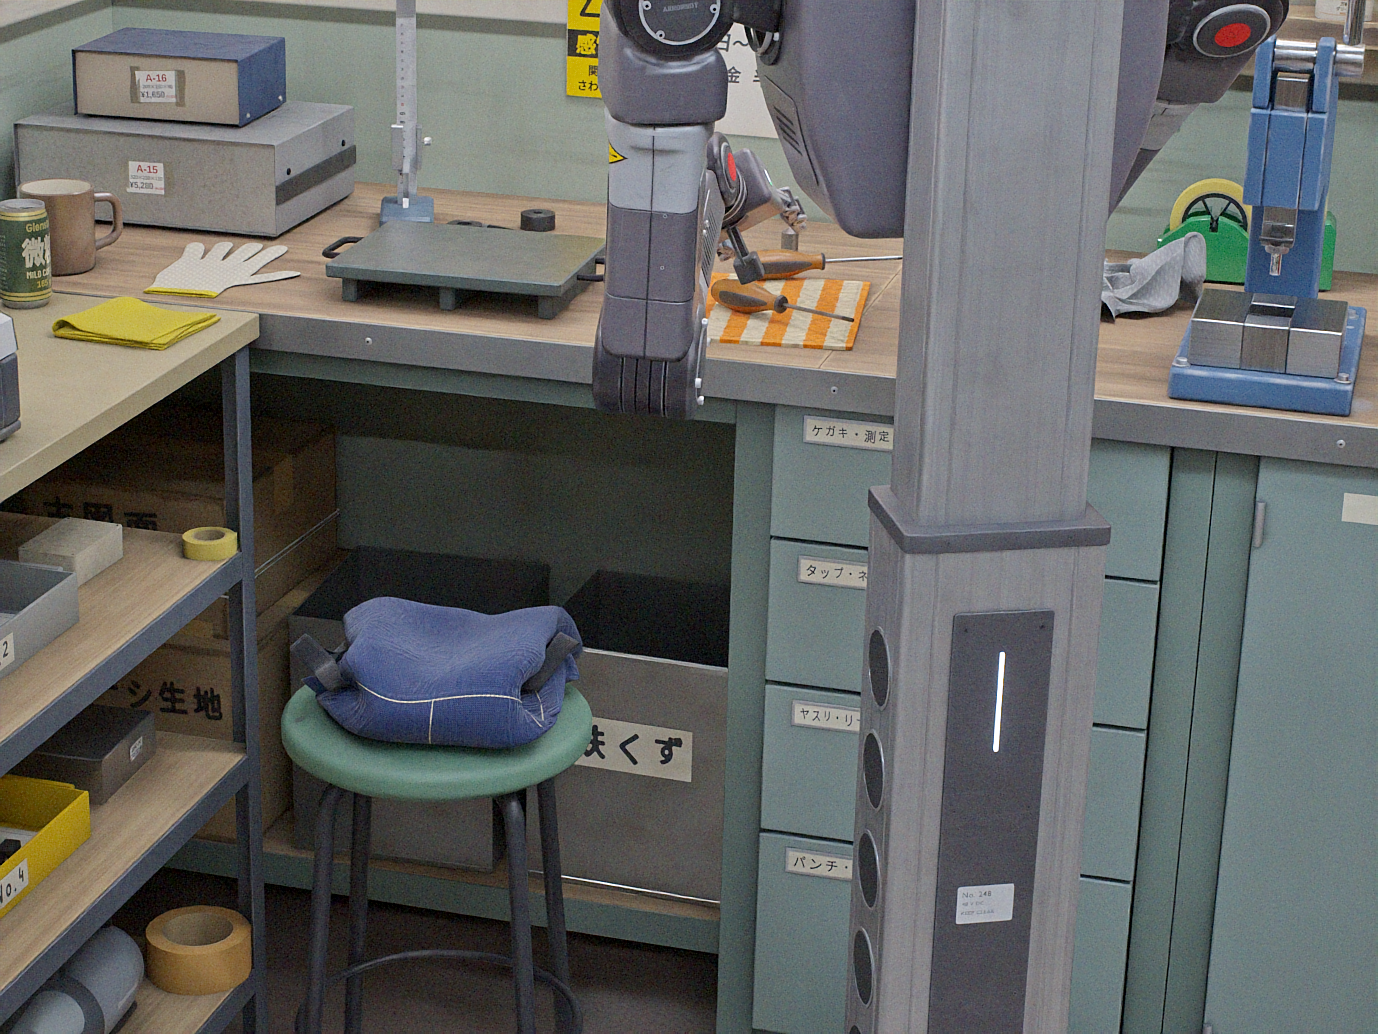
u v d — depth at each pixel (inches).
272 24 132.44
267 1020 121.86
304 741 103.25
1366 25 114.30
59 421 97.70
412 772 101.01
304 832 126.90
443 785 100.97
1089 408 82.68
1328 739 106.19
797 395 106.72
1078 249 80.94
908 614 83.11
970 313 80.92
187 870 139.29
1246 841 108.40
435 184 132.81
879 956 87.37
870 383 105.78
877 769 86.64
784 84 84.77
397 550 131.63
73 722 114.25
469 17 129.71
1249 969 110.09
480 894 124.52
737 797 114.36
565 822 123.90
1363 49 100.42
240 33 133.02
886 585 84.74
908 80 82.53
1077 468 83.24
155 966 117.71
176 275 115.76
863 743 88.07
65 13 129.89
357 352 111.11
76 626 105.35
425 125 131.99
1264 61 101.10
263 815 127.91
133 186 123.56
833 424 107.42
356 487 139.09
